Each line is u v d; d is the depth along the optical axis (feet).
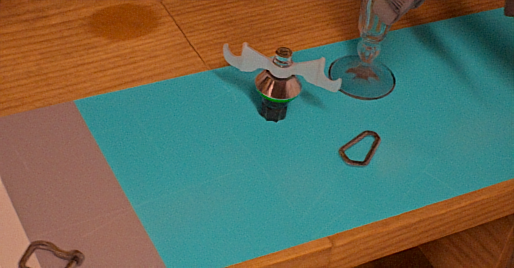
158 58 3.849
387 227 3.368
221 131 3.599
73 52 3.818
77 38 3.880
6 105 3.569
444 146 3.680
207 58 3.883
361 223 3.362
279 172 3.488
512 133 3.777
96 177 3.370
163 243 3.202
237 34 4.010
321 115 3.722
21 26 3.894
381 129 3.706
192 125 3.604
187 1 4.128
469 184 3.554
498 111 3.859
